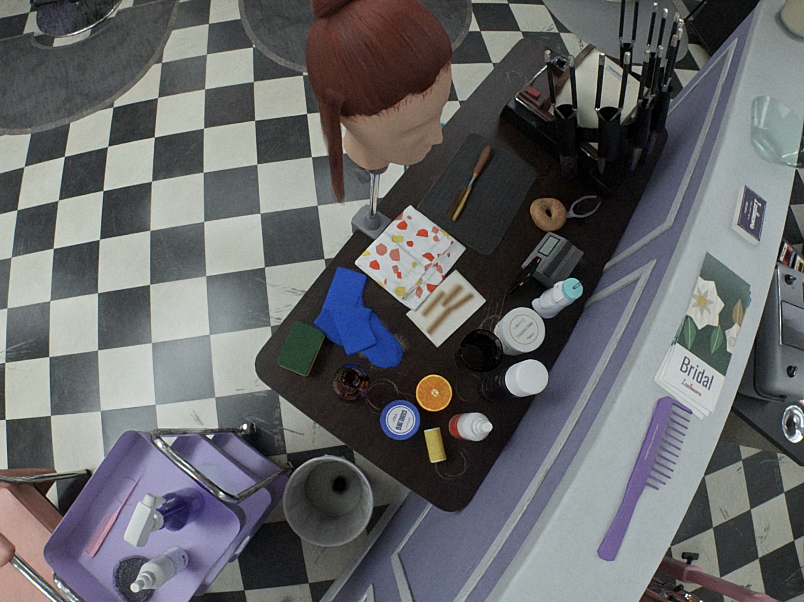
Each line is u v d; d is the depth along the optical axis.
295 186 1.829
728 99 0.804
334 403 0.877
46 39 1.971
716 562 1.526
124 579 0.753
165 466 0.837
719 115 0.832
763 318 1.094
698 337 0.553
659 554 0.471
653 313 0.577
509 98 1.136
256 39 2.037
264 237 1.753
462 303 0.954
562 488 0.504
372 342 0.906
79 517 0.772
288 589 1.393
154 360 1.575
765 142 0.685
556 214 1.018
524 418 0.894
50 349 1.536
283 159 1.860
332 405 0.876
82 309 1.596
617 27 2.320
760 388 1.051
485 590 0.539
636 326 0.666
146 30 2.010
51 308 1.582
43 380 1.499
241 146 1.862
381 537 1.338
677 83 2.254
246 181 1.816
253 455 1.445
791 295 1.090
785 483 1.647
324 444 1.554
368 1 0.455
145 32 2.006
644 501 0.489
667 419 0.515
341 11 0.462
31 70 1.892
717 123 0.820
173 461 0.773
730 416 1.275
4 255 1.618
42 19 1.987
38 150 1.774
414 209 0.996
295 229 1.774
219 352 1.609
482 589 0.548
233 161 1.838
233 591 1.369
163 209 1.747
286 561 1.422
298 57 2.017
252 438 1.534
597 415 0.587
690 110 1.092
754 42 0.776
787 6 0.773
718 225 0.615
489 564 0.581
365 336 0.911
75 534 0.769
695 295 0.571
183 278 1.674
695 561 1.524
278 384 0.877
